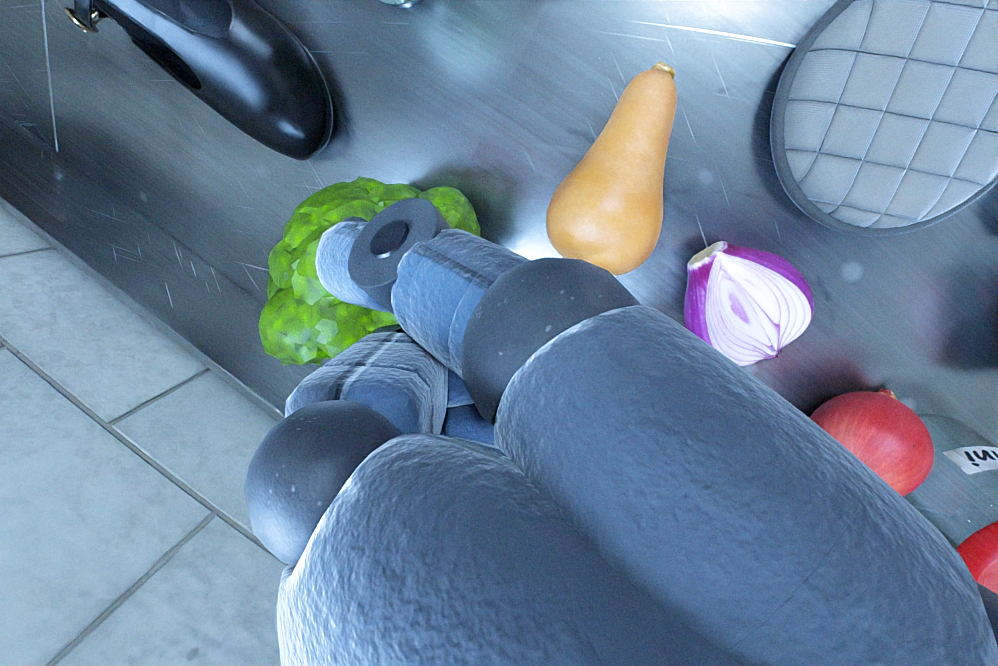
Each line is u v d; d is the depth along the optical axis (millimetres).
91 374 231
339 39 228
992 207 172
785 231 209
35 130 341
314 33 230
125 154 321
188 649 166
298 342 165
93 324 256
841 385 239
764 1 165
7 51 304
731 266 189
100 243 295
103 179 343
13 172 294
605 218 177
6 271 244
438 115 235
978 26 129
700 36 179
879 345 220
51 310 244
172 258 330
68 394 216
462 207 206
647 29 185
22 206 275
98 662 145
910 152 155
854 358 228
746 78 182
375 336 67
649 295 251
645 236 182
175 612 173
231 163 293
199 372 280
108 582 167
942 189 157
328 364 51
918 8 132
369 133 252
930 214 166
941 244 186
